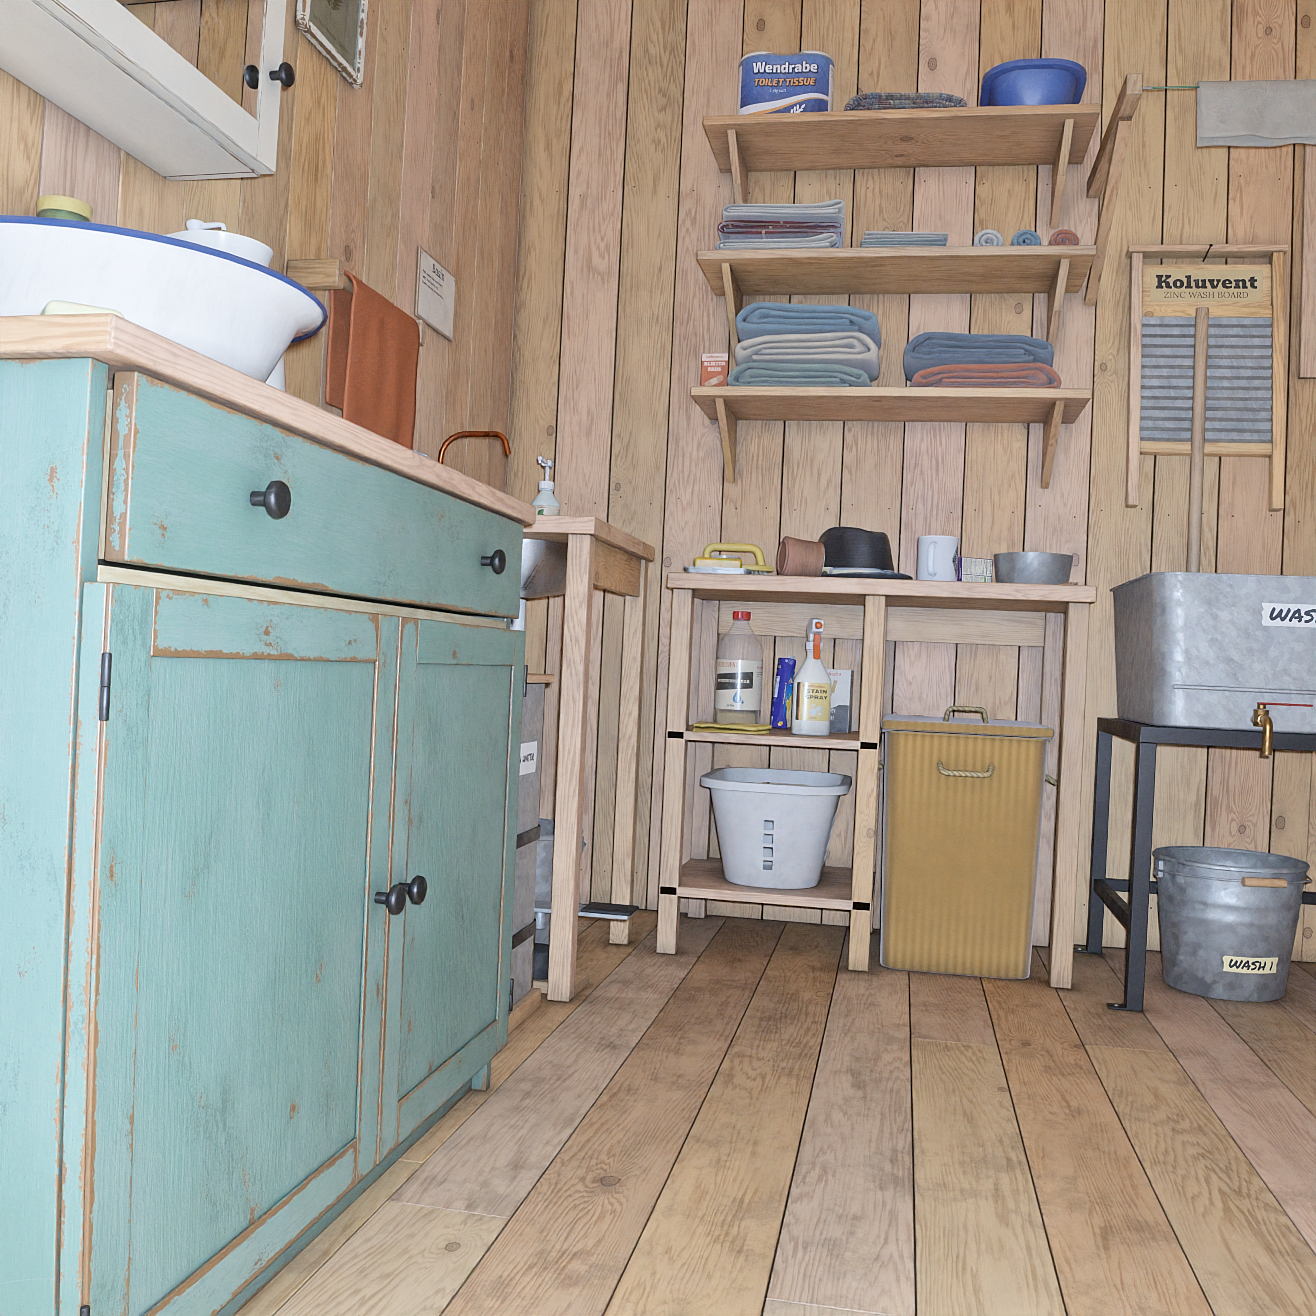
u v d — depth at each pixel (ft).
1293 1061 6.312
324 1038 3.680
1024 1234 4.212
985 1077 5.896
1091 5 9.049
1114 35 9.015
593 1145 4.856
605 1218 4.212
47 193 4.485
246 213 5.860
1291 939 7.572
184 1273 2.962
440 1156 4.671
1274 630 7.053
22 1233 2.590
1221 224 8.856
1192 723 7.170
